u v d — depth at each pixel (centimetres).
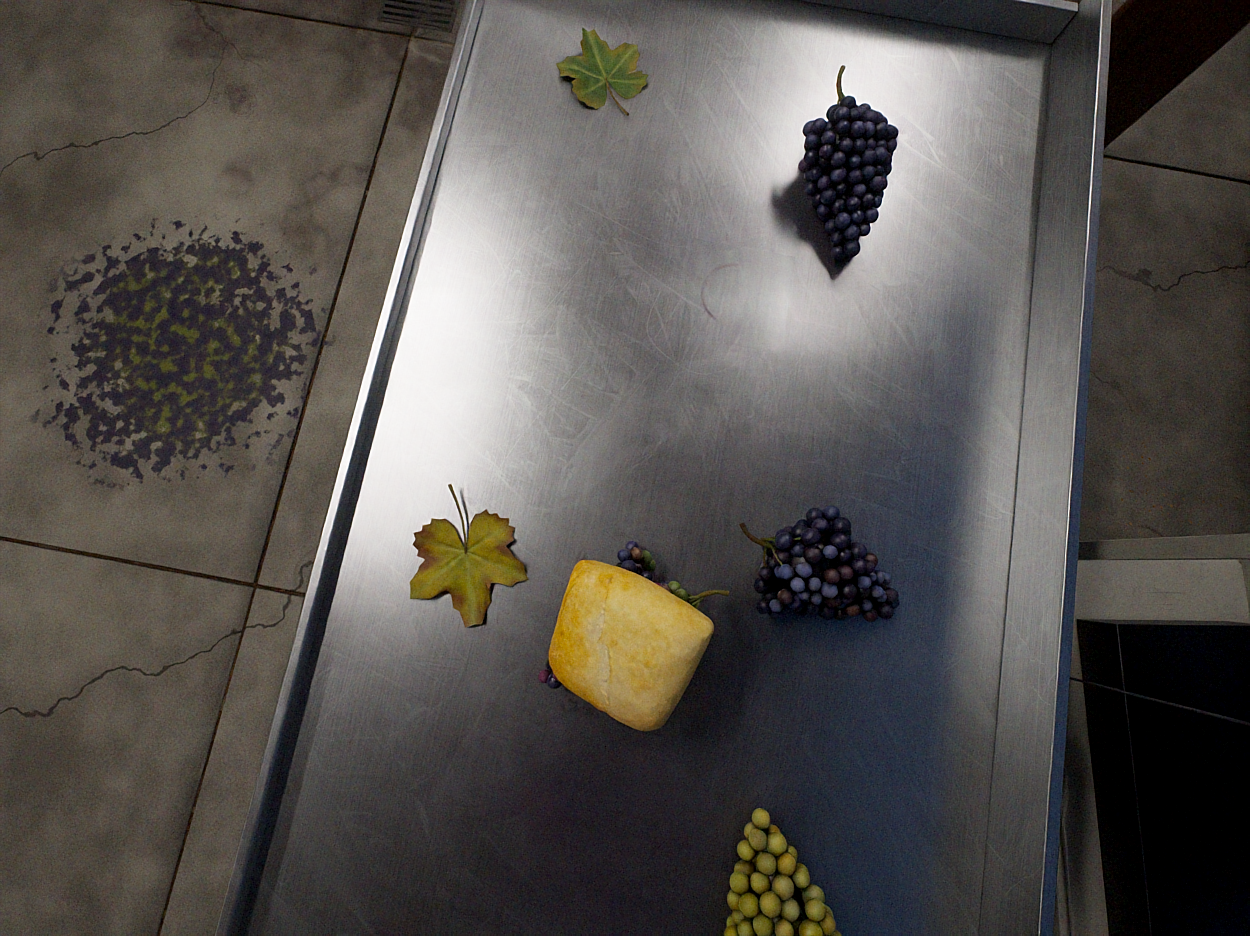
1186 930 101.2
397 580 53.8
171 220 153.4
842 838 50.9
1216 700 107.2
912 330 58.1
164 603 138.5
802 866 48.0
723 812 51.1
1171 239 156.3
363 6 164.0
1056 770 45.4
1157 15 64.8
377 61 161.4
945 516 55.3
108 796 131.9
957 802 51.5
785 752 52.0
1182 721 106.5
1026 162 61.2
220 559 140.2
